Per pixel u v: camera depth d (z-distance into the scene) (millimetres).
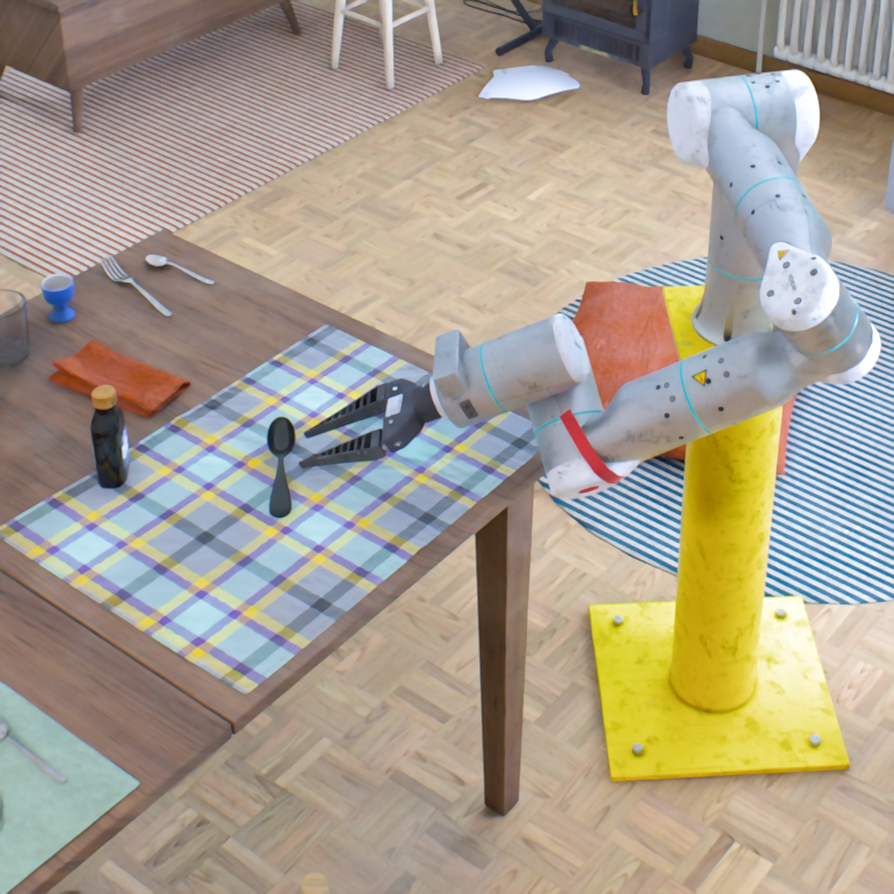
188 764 1899
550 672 3040
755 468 2710
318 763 2844
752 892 2643
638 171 4702
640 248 4340
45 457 2359
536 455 2392
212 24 5062
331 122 4900
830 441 3645
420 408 2281
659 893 2637
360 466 2359
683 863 2687
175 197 4494
